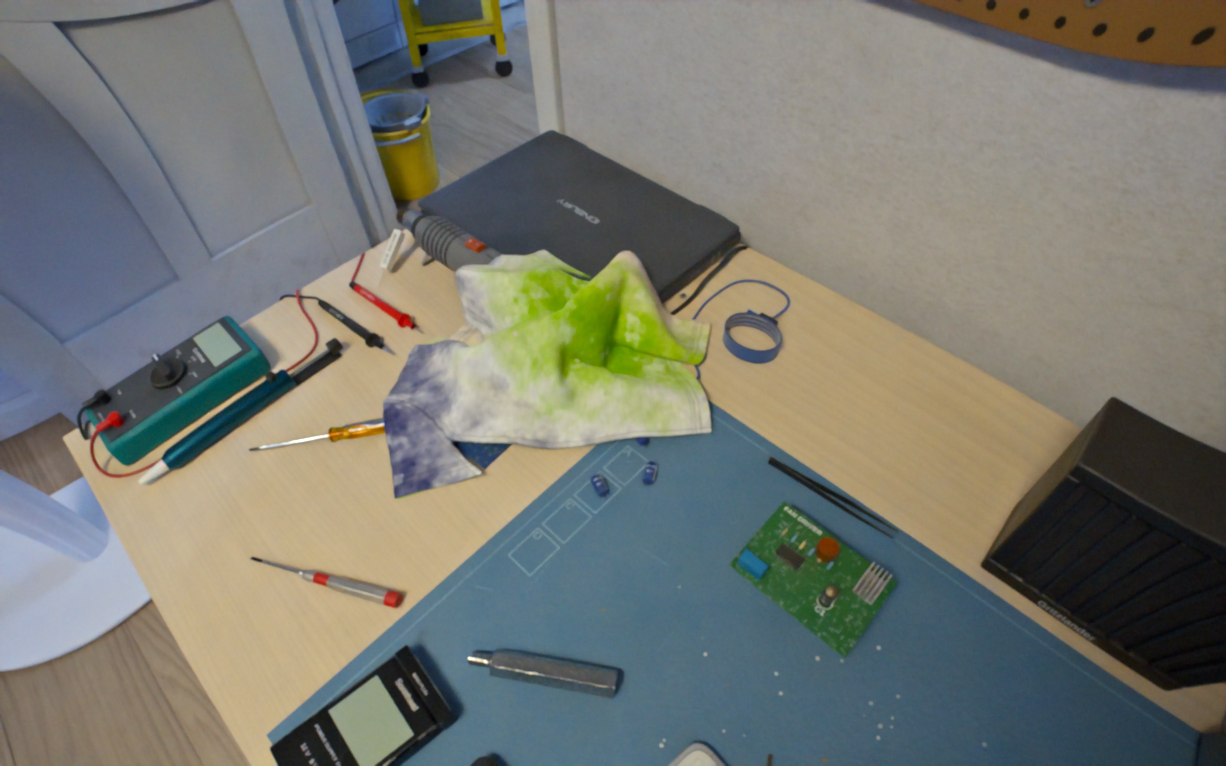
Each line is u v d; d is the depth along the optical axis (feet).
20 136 3.890
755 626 1.619
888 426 2.000
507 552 1.752
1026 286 1.987
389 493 1.881
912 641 1.587
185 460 1.930
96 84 3.939
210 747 3.603
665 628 1.619
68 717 3.733
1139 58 1.411
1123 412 1.370
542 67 2.910
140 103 4.168
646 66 2.545
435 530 1.805
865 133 2.073
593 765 1.432
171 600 1.679
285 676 1.561
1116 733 1.436
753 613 1.639
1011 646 1.567
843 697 1.510
